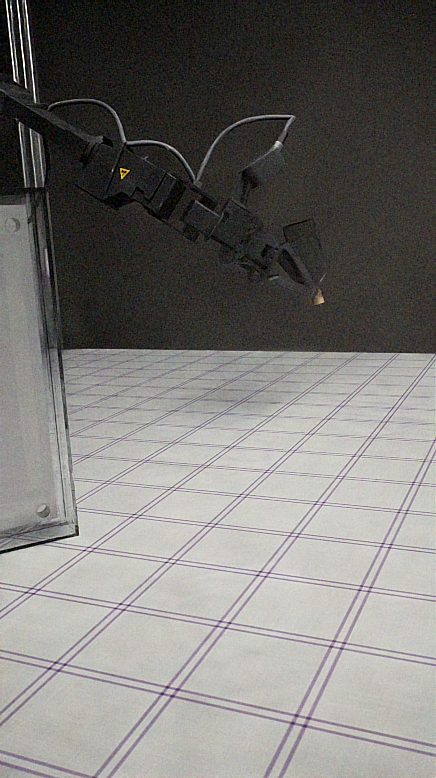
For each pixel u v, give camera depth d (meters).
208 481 0.665
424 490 0.613
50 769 0.312
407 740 0.318
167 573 0.488
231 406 0.948
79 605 0.451
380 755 0.309
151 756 0.316
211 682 0.366
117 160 0.844
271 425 0.845
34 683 0.374
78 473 0.708
